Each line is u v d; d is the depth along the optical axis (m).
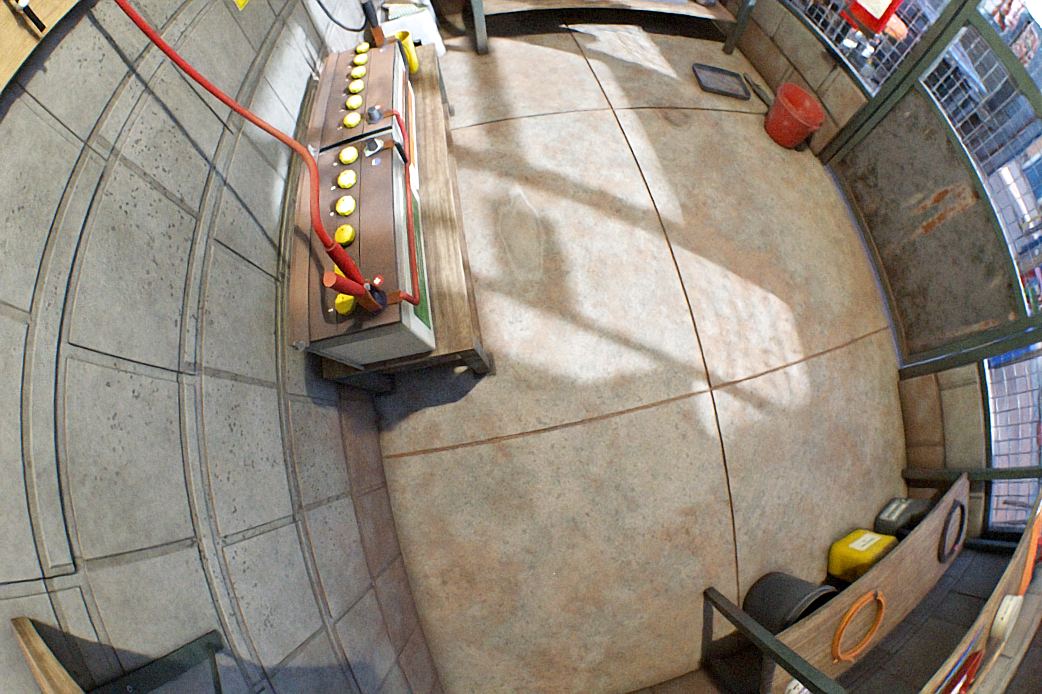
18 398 0.074
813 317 0.939
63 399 0.128
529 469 0.873
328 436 0.634
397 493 0.864
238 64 0.381
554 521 0.842
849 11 0.487
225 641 0.221
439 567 0.819
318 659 0.358
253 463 0.399
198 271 0.345
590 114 1.115
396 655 0.582
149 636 0.129
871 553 0.586
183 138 0.292
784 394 0.890
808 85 0.949
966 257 0.498
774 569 0.773
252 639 0.263
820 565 0.758
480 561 0.822
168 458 0.251
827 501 0.807
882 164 0.773
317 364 0.651
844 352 0.910
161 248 0.275
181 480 0.261
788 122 0.968
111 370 0.193
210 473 0.311
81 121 0.117
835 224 1.017
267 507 0.400
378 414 0.910
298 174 0.639
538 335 0.946
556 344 0.940
